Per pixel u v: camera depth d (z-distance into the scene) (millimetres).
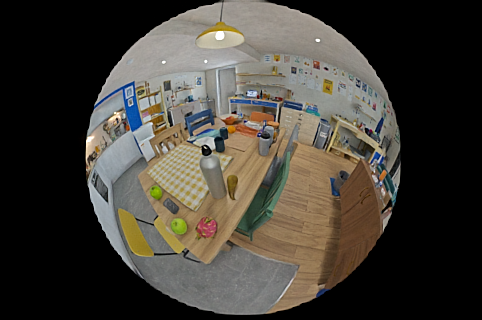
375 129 1127
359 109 1271
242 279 483
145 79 1283
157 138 737
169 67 1362
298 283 334
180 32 328
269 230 930
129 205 879
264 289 360
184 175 571
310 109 2088
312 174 1557
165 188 479
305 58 1458
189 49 861
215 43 439
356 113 1464
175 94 2462
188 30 373
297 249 697
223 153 767
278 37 860
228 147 830
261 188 867
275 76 2232
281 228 934
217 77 3003
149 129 1701
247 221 639
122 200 881
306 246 698
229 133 1038
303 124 2080
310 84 1891
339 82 1343
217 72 2875
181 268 478
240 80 2755
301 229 882
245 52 1447
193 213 400
